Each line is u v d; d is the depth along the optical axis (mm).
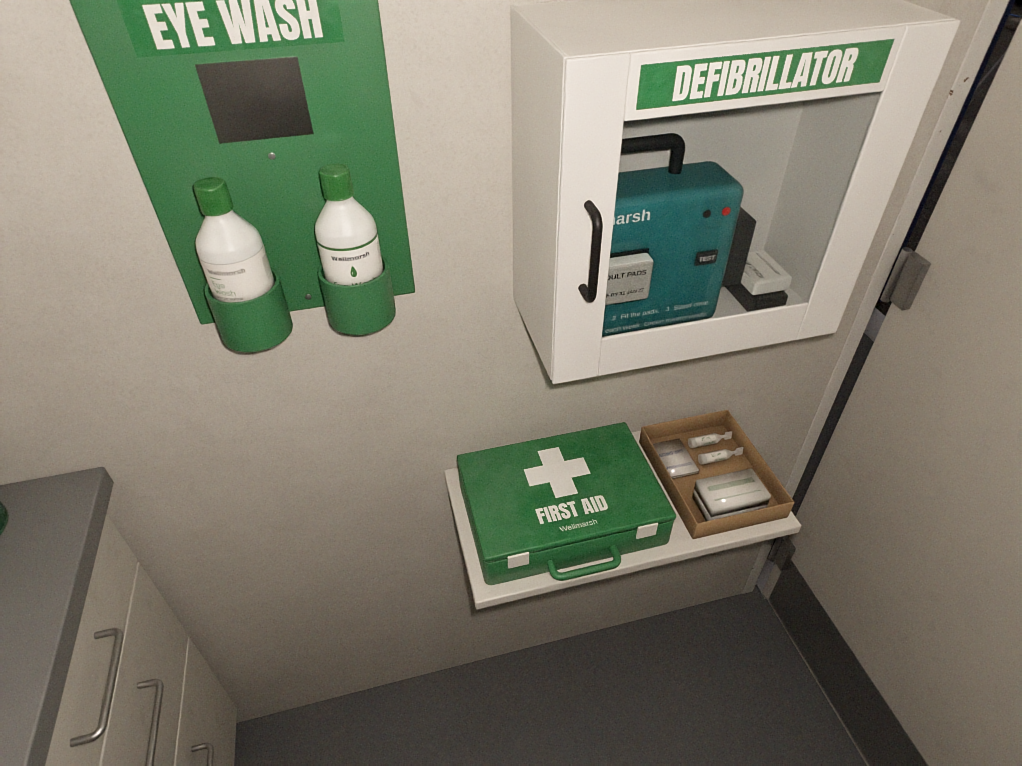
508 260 937
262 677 1480
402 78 747
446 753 1526
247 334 795
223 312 776
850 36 636
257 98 711
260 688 1507
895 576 1292
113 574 1003
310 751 1533
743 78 635
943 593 1182
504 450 1113
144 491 1044
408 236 864
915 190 1039
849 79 664
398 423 1086
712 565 1670
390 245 863
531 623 1630
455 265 920
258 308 780
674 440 1214
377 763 1512
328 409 1030
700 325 834
